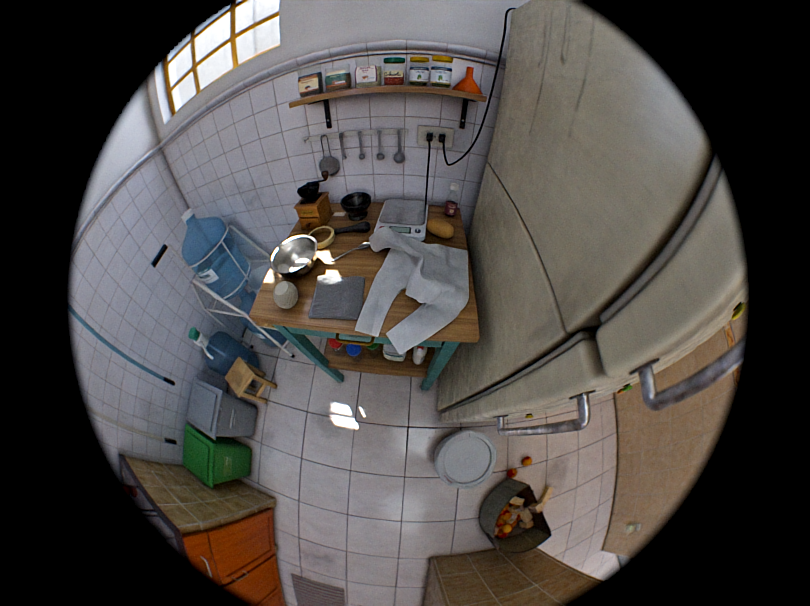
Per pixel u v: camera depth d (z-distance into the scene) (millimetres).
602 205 142
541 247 280
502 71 318
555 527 576
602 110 90
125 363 272
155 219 450
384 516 767
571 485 759
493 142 438
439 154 602
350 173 674
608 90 65
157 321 538
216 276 698
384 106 466
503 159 393
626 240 116
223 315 1124
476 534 669
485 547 594
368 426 1090
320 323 483
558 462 889
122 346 270
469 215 803
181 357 702
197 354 845
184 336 745
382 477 918
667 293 71
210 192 644
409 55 316
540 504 563
